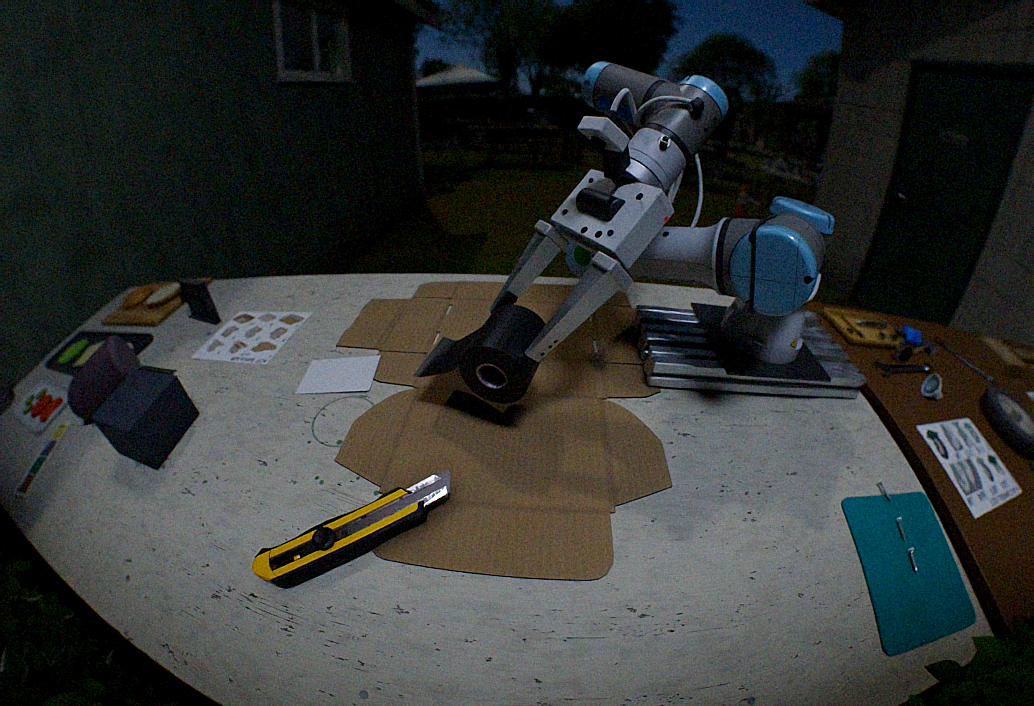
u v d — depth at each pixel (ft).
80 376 1.130
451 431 1.339
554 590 0.878
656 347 1.530
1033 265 1.877
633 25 31.987
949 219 3.630
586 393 1.499
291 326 1.961
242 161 4.395
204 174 3.711
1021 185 1.822
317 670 0.659
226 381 1.562
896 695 0.385
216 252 4.241
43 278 1.682
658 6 31.999
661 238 1.313
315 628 0.752
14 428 1.063
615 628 0.780
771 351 1.374
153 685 0.579
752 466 1.164
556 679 0.682
